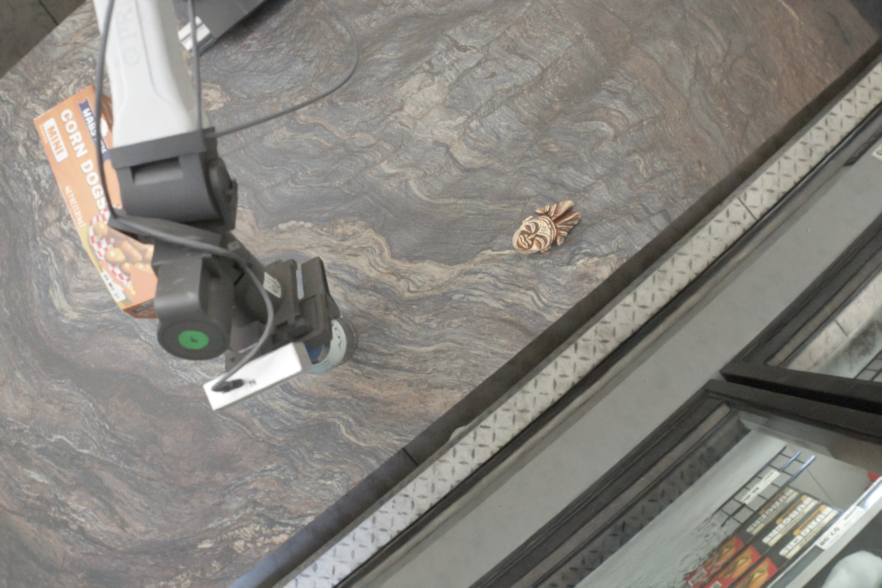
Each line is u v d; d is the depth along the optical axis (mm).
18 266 921
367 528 1469
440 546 1355
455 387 913
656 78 925
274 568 1674
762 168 1552
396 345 915
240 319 659
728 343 1315
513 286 917
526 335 915
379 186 922
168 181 544
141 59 511
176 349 578
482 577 1267
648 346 1429
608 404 1362
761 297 1333
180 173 544
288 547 1676
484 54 927
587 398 1427
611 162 921
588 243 918
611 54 926
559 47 927
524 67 926
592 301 1692
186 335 566
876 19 1712
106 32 399
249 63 928
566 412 1428
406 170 922
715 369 1300
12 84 930
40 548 908
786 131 1703
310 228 921
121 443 913
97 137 433
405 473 1681
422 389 913
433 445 1682
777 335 1228
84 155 759
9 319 919
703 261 1484
